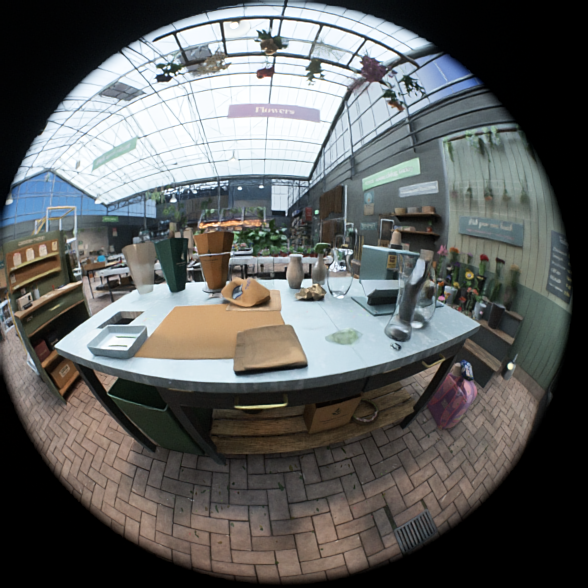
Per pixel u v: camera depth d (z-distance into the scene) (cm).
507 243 78.5
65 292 73.3
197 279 326.3
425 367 48.7
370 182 380.7
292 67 218.5
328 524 27.4
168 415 47.2
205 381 31.1
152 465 48.1
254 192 1585.4
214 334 48.4
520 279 63.0
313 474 60.4
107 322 48.9
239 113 140.9
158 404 78.7
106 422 59.3
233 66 194.2
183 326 51.4
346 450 73.2
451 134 99.6
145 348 37.8
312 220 942.4
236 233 783.7
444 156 128.6
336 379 35.1
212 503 37.7
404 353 38.0
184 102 312.8
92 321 45.3
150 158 563.6
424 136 163.6
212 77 227.7
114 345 34.6
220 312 62.8
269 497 46.6
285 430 74.4
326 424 70.1
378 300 66.8
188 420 43.5
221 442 64.1
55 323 70.9
